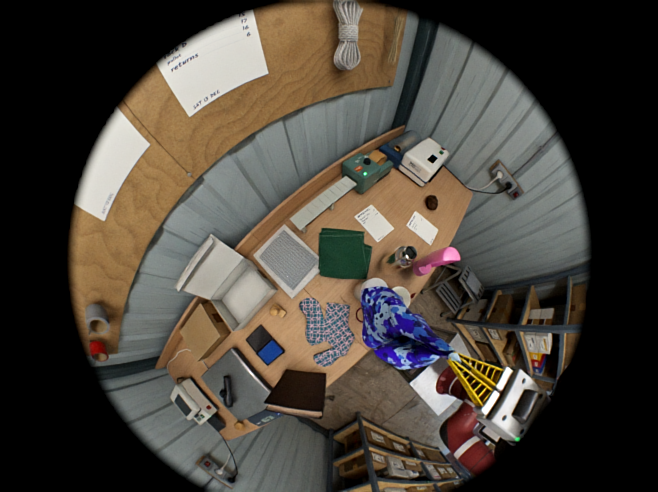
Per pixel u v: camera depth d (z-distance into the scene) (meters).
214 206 0.417
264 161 0.436
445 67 0.204
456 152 0.622
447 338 0.644
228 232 0.543
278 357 0.530
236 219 0.546
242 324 0.511
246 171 0.421
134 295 0.248
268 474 0.278
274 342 0.532
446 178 0.709
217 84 0.123
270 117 0.298
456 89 0.285
